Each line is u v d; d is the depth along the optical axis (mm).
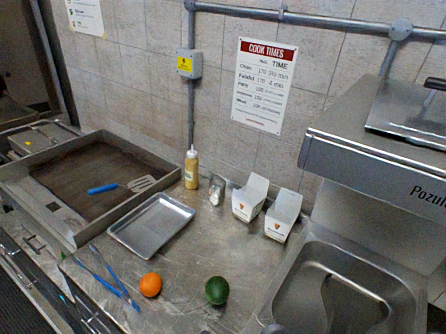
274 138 996
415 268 751
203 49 1007
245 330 596
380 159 338
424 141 337
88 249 889
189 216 1005
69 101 1797
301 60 819
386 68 684
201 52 1006
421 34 618
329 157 376
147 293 744
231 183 1182
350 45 728
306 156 397
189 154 1094
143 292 747
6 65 1525
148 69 1227
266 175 1091
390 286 751
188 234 970
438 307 799
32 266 1230
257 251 928
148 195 1111
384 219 743
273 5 798
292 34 802
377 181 351
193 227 1000
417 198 332
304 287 798
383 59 698
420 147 347
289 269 733
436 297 788
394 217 724
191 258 886
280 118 941
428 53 644
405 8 631
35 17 1489
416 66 665
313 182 977
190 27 973
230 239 964
